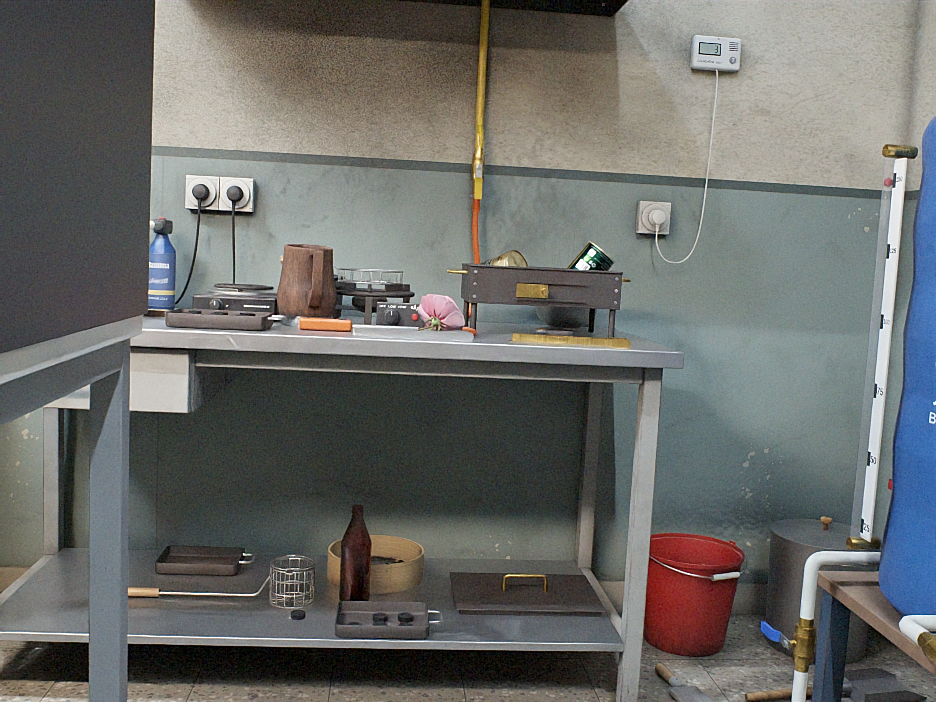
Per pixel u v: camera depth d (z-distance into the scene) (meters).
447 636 1.993
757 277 2.555
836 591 1.658
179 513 2.486
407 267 2.471
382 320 2.026
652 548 2.508
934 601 1.385
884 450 2.607
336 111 2.413
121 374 0.992
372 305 2.164
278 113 2.402
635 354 1.892
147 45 0.972
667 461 2.587
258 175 2.414
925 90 2.469
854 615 2.312
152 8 0.985
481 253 2.484
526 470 2.555
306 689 2.055
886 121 2.541
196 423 2.465
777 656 2.359
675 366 1.902
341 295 2.339
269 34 2.379
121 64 0.877
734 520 2.622
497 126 2.453
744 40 2.485
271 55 2.385
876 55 2.520
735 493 2.614
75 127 0.751
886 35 2.517
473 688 2.104
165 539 2.490
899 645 1.446
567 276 2.066
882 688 2.184
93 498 1.002
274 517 2.509
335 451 2.505
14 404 0.687
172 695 1.991
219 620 2.011
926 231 1.441
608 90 2.468
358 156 2.430
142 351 1.828
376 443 2.512
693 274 2.539
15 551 2.459
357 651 2.268
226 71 2.380
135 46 0.924
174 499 2.481
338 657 2.228
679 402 2.572
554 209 2.488
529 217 2.485
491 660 2.257
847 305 2.586
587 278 2.070
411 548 2.418
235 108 2.391
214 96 2.384
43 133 0.679
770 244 2.549
